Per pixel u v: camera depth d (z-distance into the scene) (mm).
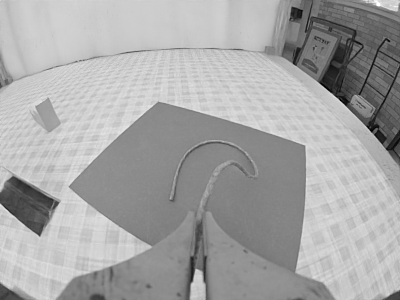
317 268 134
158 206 192
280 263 143
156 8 570
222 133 286
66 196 194
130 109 341
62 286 113
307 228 171
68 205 185
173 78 451
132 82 438
